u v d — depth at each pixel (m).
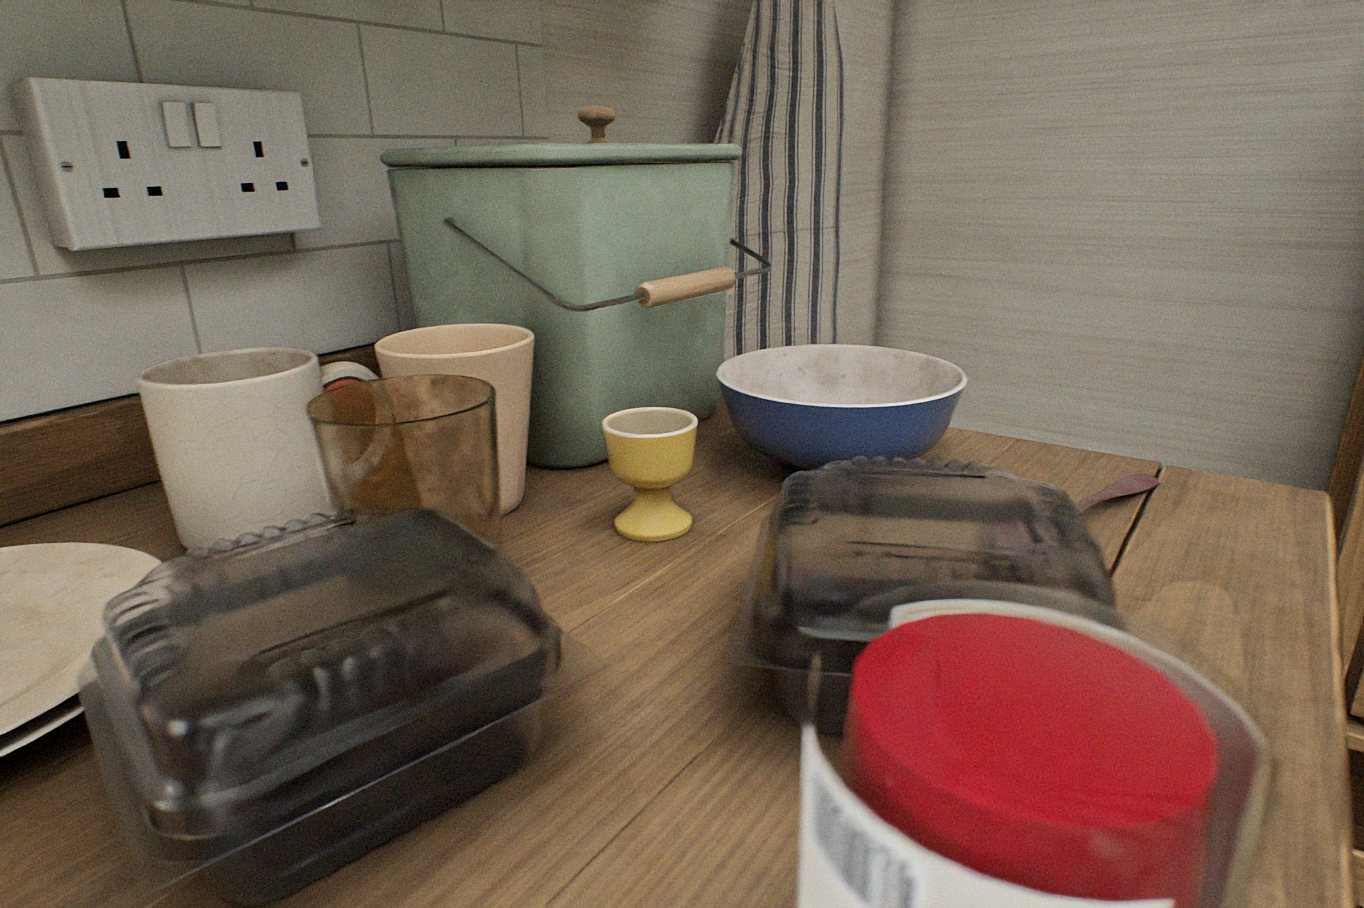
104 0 0.467
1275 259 1.120
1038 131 1.244
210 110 0.486
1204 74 1.108
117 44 0.476
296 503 0.429
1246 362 1.173
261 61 0.542
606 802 0.258
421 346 0.476
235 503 0.412
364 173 0.615
